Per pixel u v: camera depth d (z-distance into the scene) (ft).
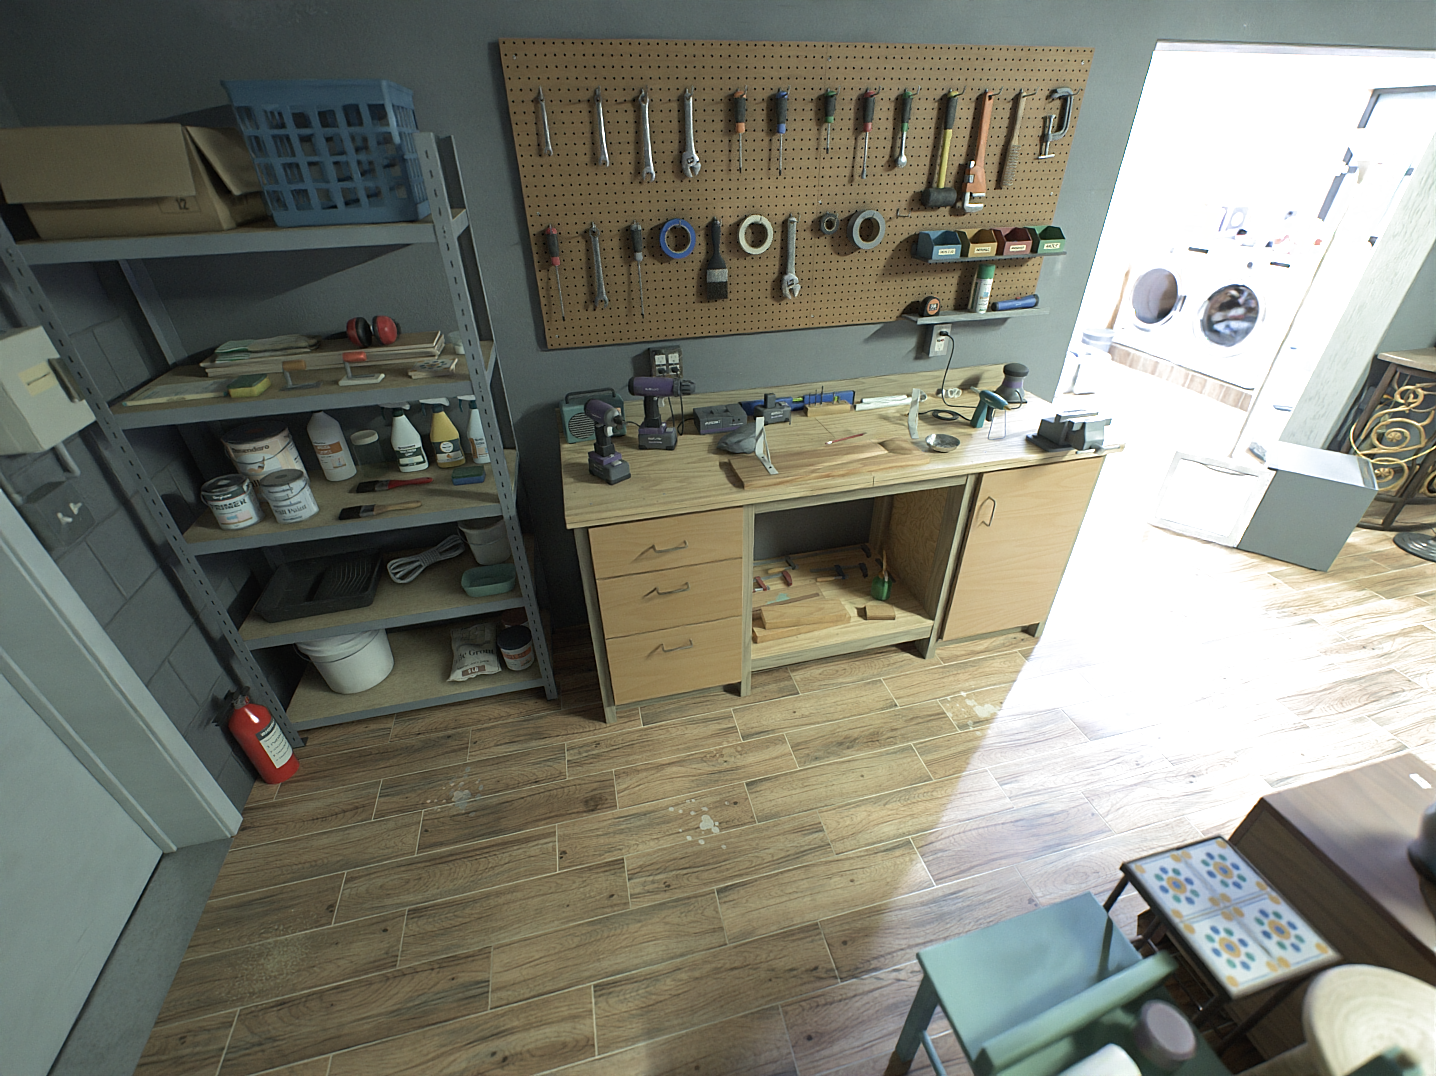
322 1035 4.710
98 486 5.083
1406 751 6.696
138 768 5.389
